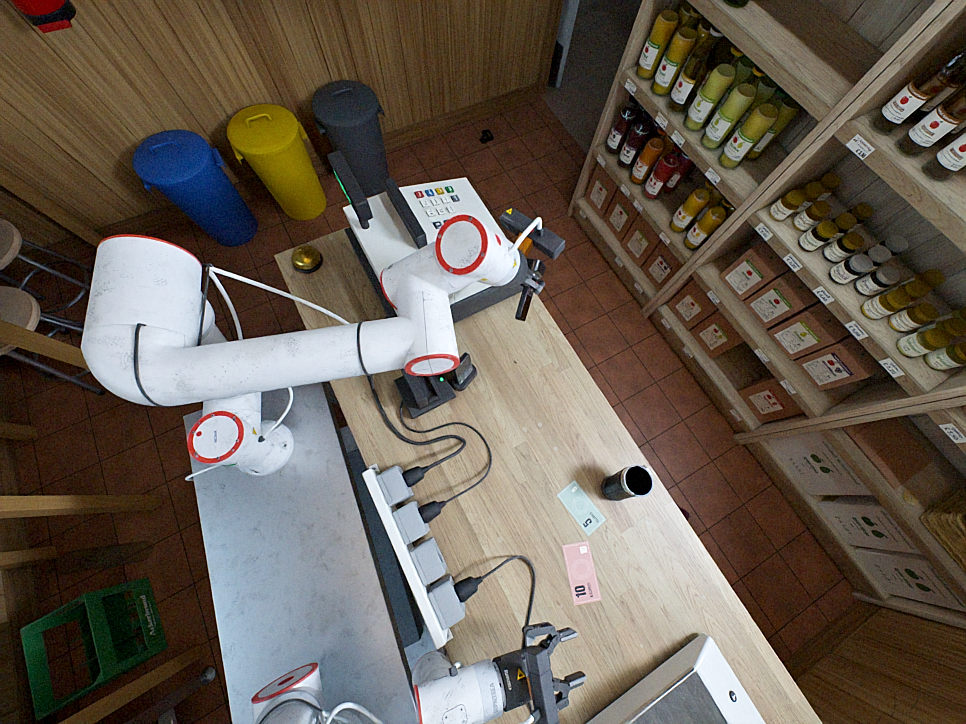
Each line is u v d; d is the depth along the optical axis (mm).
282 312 2053
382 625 899
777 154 1445
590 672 812
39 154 1675
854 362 1351
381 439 953
